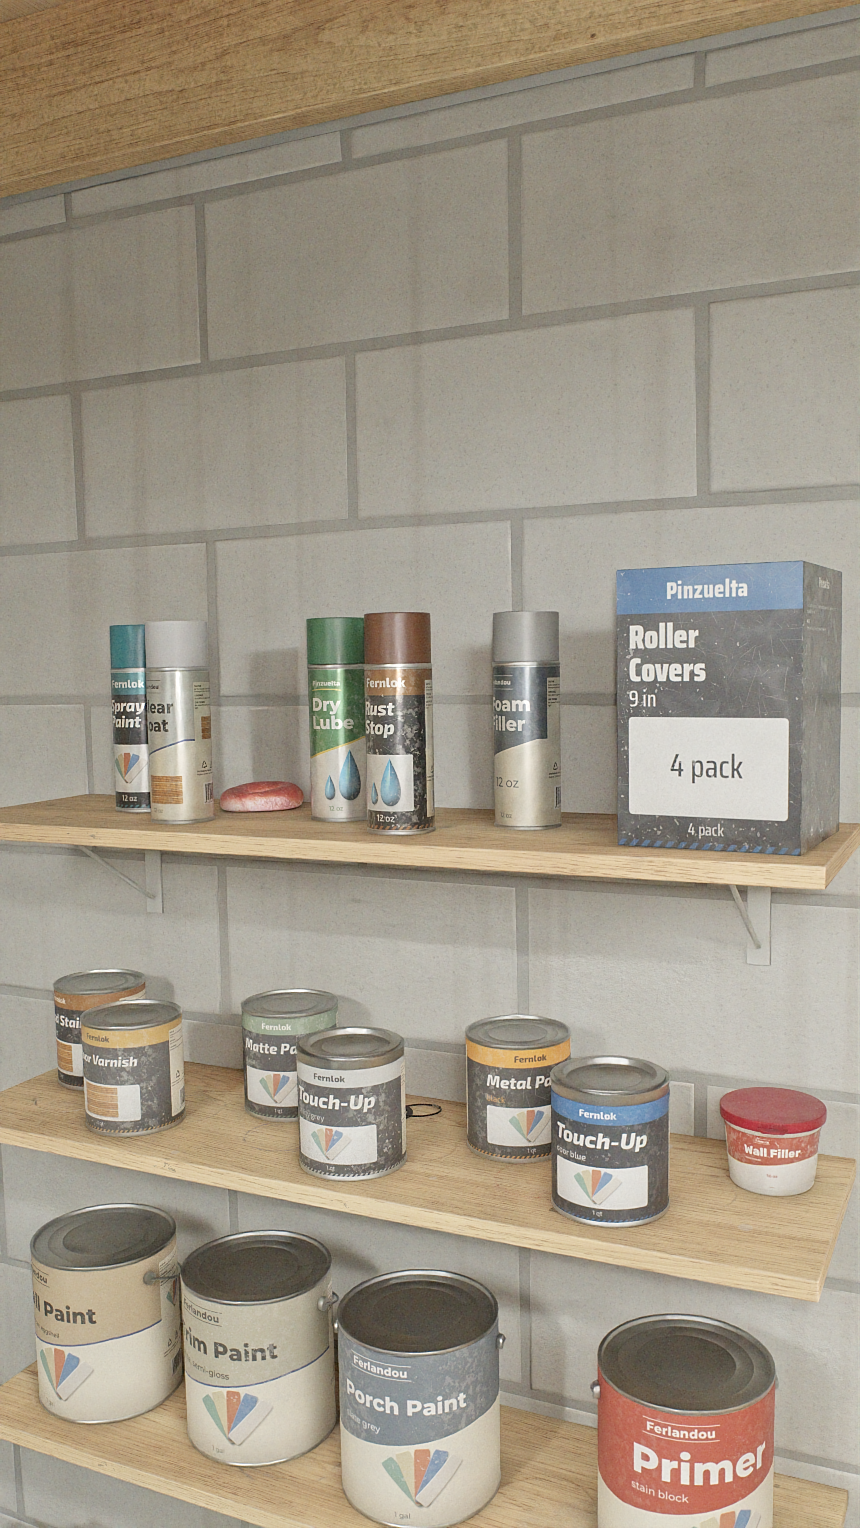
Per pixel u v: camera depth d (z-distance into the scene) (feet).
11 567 5.313
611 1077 3.709
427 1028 4.661
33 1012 5.495
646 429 4.108
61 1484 5.703
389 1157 3.965
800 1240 3.463
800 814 3.284
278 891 4.888
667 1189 3.662
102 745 5.187
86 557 5.138
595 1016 4.375
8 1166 5.649
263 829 4.006
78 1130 4.381
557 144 4.143
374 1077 3.908
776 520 3.958
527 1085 4.013
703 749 3.396
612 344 4.129
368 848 3.678
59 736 5.282
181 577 4.947
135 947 5.213
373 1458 4.001
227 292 4.737
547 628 3.844
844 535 3.875
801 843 3.295
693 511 4.066
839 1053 4.029
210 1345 4.303
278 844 3.810
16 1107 4.619
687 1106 4.264
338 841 3.722
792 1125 3.689
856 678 3.900
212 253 4.749
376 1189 3.855
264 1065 4.432
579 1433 4.475
